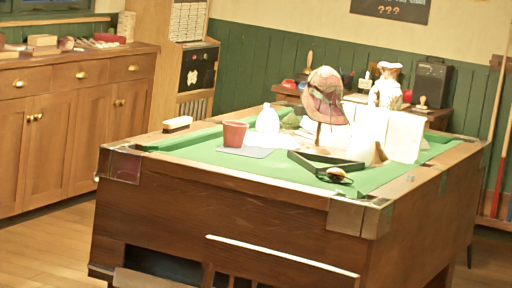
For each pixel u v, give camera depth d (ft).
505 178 23.576
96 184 22.183
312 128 18.456
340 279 9.157
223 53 25.568
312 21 24.703
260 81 25.321
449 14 23.587
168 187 14.322
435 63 23.216
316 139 16.539
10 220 20.076
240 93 25.536
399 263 14.823
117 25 24.050
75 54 20.429
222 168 14.218
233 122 16.400
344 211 13.461
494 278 20.988
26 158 19.745
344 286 9.144
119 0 23.913
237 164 15.194
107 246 14.754
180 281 14.736
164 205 14.374
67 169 21.072
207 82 25.126
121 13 23.072
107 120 22.131
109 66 21.730
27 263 18.290
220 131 16.763
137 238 14.576
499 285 20.594
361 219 13.401
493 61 23.077
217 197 14.087
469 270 21.283
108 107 22.065
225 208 14.065
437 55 23.784
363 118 16.953
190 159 14.486
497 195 23.369
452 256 17.985
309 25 24.739
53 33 21.878
